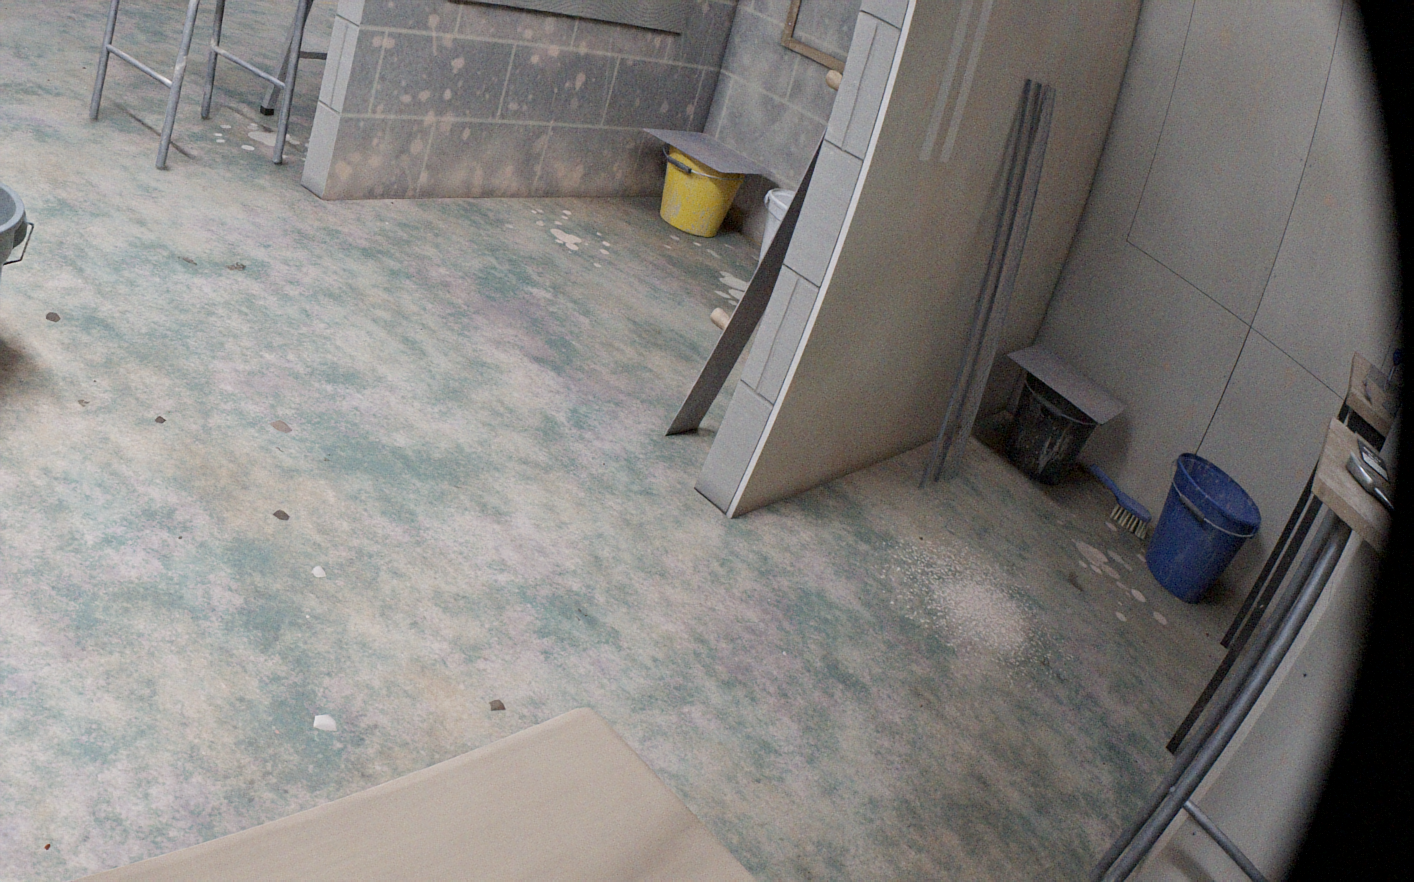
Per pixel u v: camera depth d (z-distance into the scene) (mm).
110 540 1640
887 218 1674
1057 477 2161
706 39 3284
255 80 3876
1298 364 1622
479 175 3138
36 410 1908
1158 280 2036
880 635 1616
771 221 2959
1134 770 1294
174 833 1197
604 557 1745
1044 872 1125
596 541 1782
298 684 1429
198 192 2867
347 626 1538
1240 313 1794
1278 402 1685
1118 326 2167
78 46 3932
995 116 1735
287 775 1290
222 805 1240
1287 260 1641
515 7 2905
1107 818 1204
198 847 121
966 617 1675
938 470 2105
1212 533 1671
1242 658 1569
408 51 2833
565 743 139
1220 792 938
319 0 5374
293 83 3009
